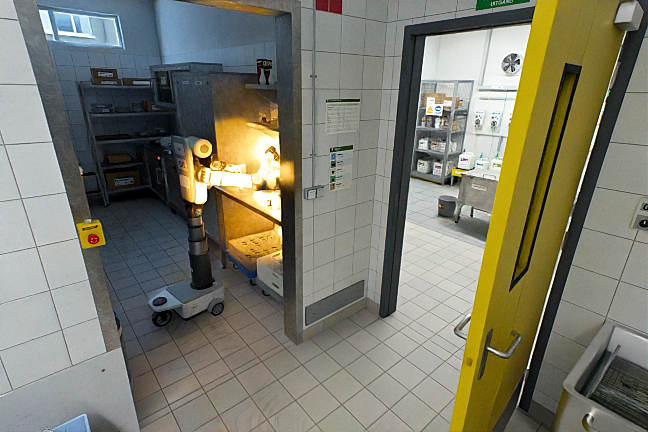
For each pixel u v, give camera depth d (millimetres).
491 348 1056
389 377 2279
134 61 5424
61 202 1388
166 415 2005
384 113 2394
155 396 2124
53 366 1540
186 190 2577
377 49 2241
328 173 2269
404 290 3244
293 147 2028
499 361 1309
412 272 3560
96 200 5572
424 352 2497
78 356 1593
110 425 1776
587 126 1358
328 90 2079
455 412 1134
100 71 4926
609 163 1523
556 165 1133
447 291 3241
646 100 1397
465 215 4751
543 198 1141
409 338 2631
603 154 1527
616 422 1145
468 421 1164
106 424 1760
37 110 1267
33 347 1470
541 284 1583
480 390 1181
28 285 1397
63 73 4934
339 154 2280
